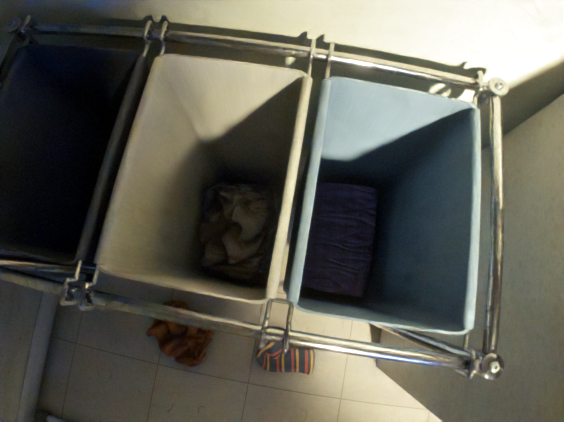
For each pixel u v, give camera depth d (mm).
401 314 526
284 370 996
